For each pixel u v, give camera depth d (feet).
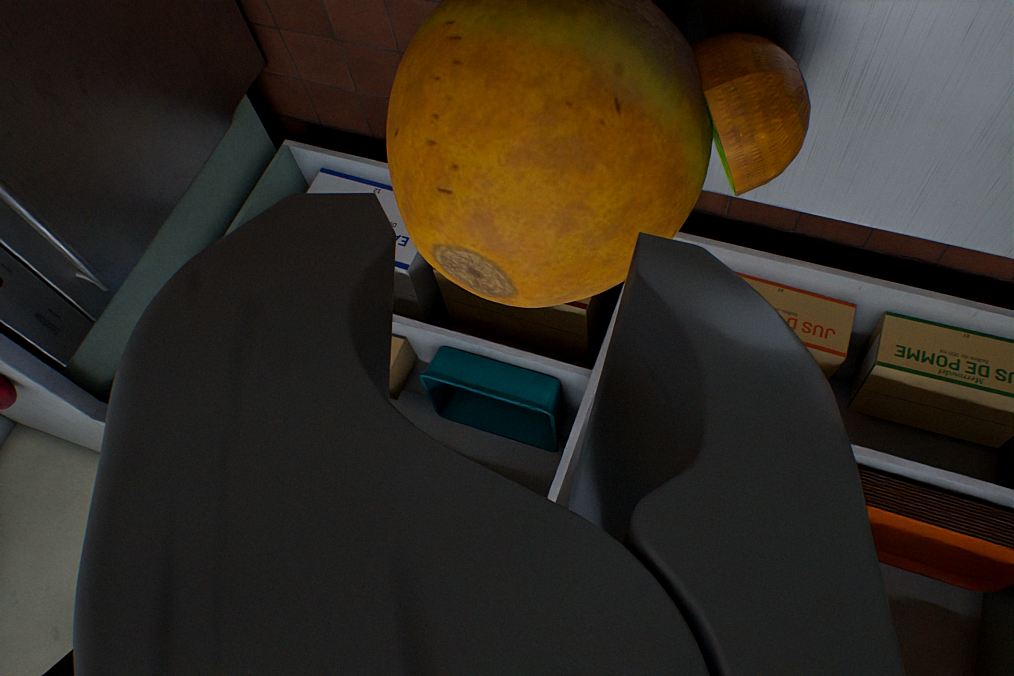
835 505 0.254
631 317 0.392
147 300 5.589
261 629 0.192
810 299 5.617
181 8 5.076
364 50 5.605
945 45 0.846
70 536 6.557
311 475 0.232
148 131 5.012
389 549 0.215
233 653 0.186
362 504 0.226
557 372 5.339
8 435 7.047
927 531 4.914
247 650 0.187
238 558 0.206
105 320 5.260
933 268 5.549
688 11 0.920
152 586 0.196
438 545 0.219
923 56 0.867
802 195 1.125
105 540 0.205
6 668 6.099
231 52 5.639
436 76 0.781
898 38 0.858
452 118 0.769
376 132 6.436
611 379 0.421
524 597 0.210
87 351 5.183
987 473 6.124
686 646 0.205
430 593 0.206
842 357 5.410
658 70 0.773
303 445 0.241
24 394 5.253
